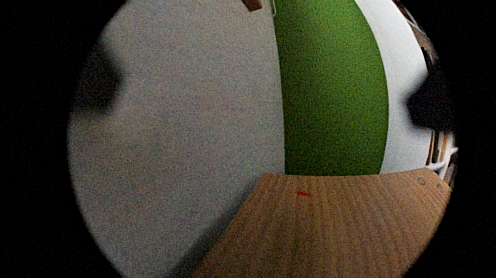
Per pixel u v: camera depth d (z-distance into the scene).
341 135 0.454
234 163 0.144
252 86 0.192
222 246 0.065
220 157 0.118
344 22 0.278
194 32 0.063
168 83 0.057
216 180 0.110
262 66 0.242
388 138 0.353
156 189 0.050
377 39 0.228
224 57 0.112
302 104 0.480
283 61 0.452
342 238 0.058
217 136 0.113
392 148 0.320
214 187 0.106
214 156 0.109
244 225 0.089
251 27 0.172
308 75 0.437
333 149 0.481
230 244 0.068
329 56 0.378
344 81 0.390
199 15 0.059
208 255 0.055
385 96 0.324
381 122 0.364
